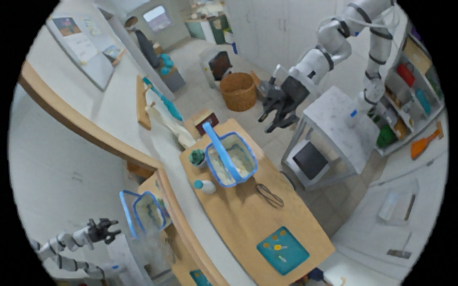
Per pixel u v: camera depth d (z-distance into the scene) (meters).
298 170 1.202
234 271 0.322
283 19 0.961
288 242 0.372
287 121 0.300
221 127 0.654
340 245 0.637
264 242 0.396
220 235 0.479
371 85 0.249
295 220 0.405
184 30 3.795
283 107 0.308
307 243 0.348
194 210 0.454
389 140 0.794
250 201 0.481
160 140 0.582
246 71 2.230
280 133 1.575
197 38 3.957
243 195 0.497
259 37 1.564
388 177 0.615
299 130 0.734
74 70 0.127
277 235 0.396
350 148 0.455
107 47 0.339
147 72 1.636
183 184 0.526
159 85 1.943
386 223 0.308
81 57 0.143
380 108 0.747
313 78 0.234
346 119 0.488
